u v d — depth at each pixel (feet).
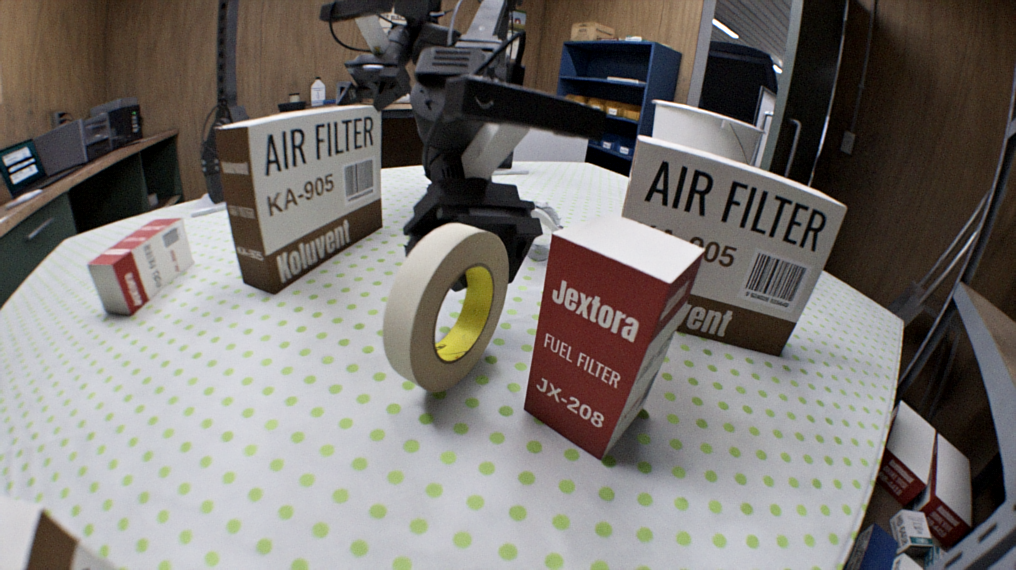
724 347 1.307
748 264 1.153
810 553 0.593
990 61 1.456
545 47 9.570
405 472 0.750
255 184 1.016
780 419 0.990
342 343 1.082
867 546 1.124
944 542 1.081
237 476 0.629
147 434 0.619
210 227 1.749
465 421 0.902
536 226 1.096
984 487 1.238
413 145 9.563
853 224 4.398
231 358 0.931
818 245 1.034
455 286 1.015
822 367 1.253
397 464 0.764
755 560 0.602
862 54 3.311
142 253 1.009
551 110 0.764
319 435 0.785
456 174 1.004
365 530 0.614
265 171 1.041
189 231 1.683
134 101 4.374
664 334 0.737
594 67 8.232
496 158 0.956
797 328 1.509
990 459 1.276
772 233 1.074
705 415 0.995
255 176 1.004
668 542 0.657
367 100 7.948
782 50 19.543
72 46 2.086
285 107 5.786
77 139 2.387
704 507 0.732
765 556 0.607
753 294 1.199
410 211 2.153
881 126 3.514
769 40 18.580
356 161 1.520
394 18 7.271
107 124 3.118
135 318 0.966
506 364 1.105
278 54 6.255
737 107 15.391
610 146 7.587
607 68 7.902
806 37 2.478
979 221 2.469
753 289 1.190
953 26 1.746
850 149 4.023
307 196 1.289
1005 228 2.080
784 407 1.039
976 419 1.990
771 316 1.215
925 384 3.566
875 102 3.457
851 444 0.888
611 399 0.747
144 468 0.541
